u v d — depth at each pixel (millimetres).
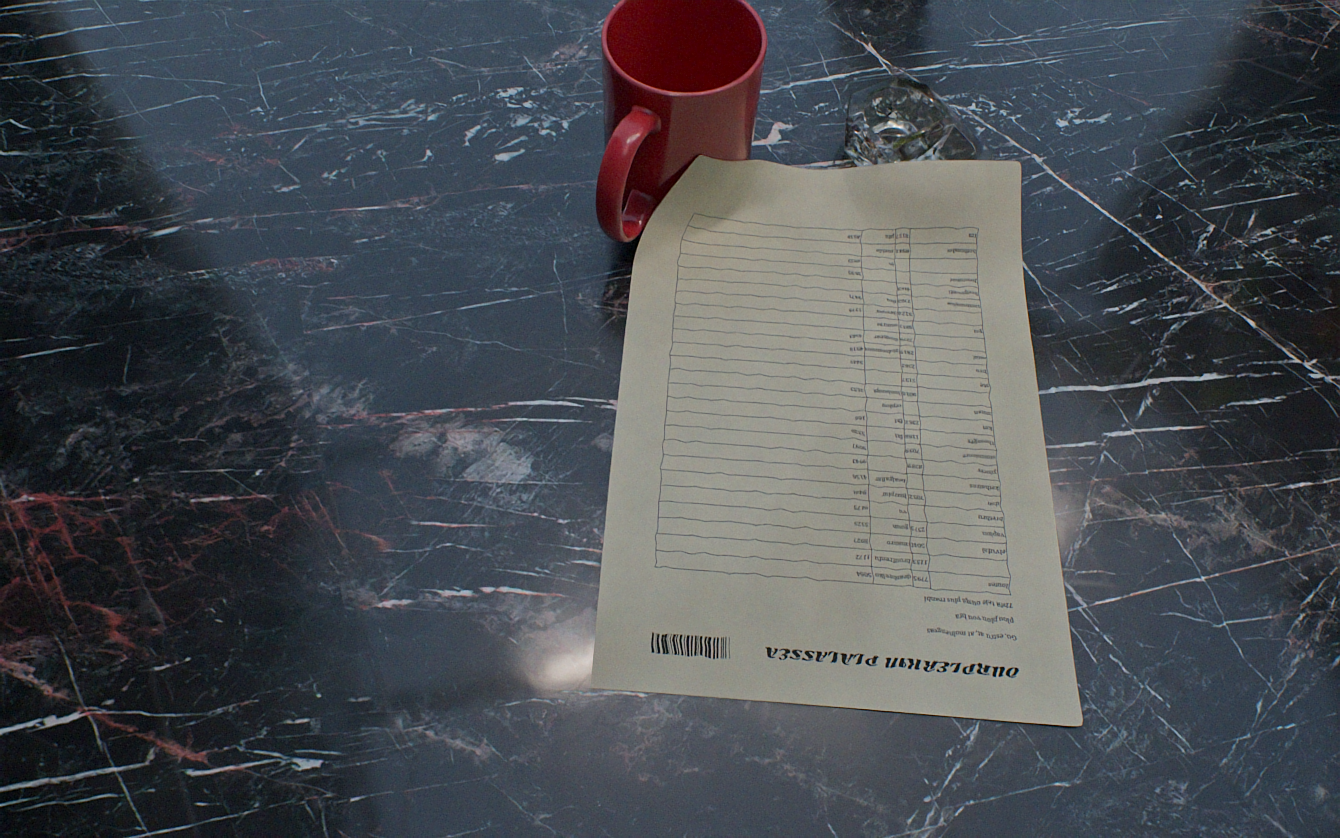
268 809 397
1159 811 399
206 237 537
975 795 402
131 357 499
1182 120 585
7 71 596
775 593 442
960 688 422
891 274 528
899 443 479
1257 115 587
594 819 396
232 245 534
